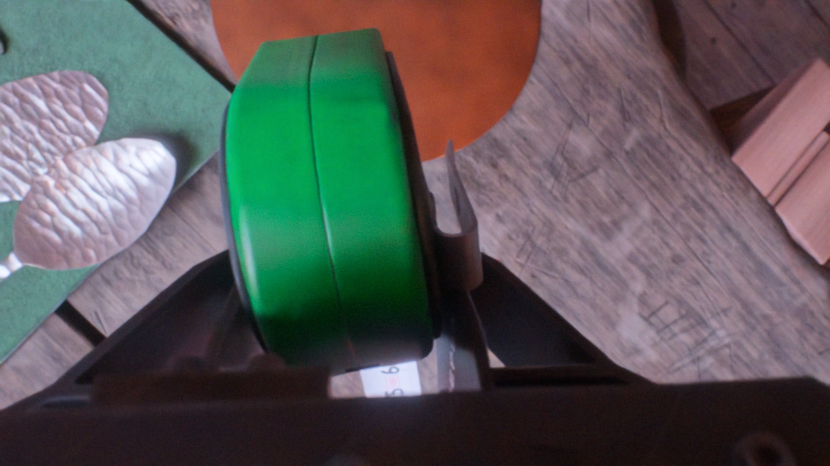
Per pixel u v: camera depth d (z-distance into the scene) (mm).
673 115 311
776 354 313
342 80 95
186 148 250
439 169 280
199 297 106
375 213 85
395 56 278
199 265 104
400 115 94
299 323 89
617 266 297
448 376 107
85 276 238
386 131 88
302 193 85
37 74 239
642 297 299
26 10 240
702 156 312
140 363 98
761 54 1293
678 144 310
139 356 98
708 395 58
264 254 84
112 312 243
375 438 51
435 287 94
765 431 55
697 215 309
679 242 305
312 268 86
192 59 254
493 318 118
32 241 229
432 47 282
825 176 332
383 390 188
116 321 243
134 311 245
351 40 117
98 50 245
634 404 56
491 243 282
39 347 236
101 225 238
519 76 291
